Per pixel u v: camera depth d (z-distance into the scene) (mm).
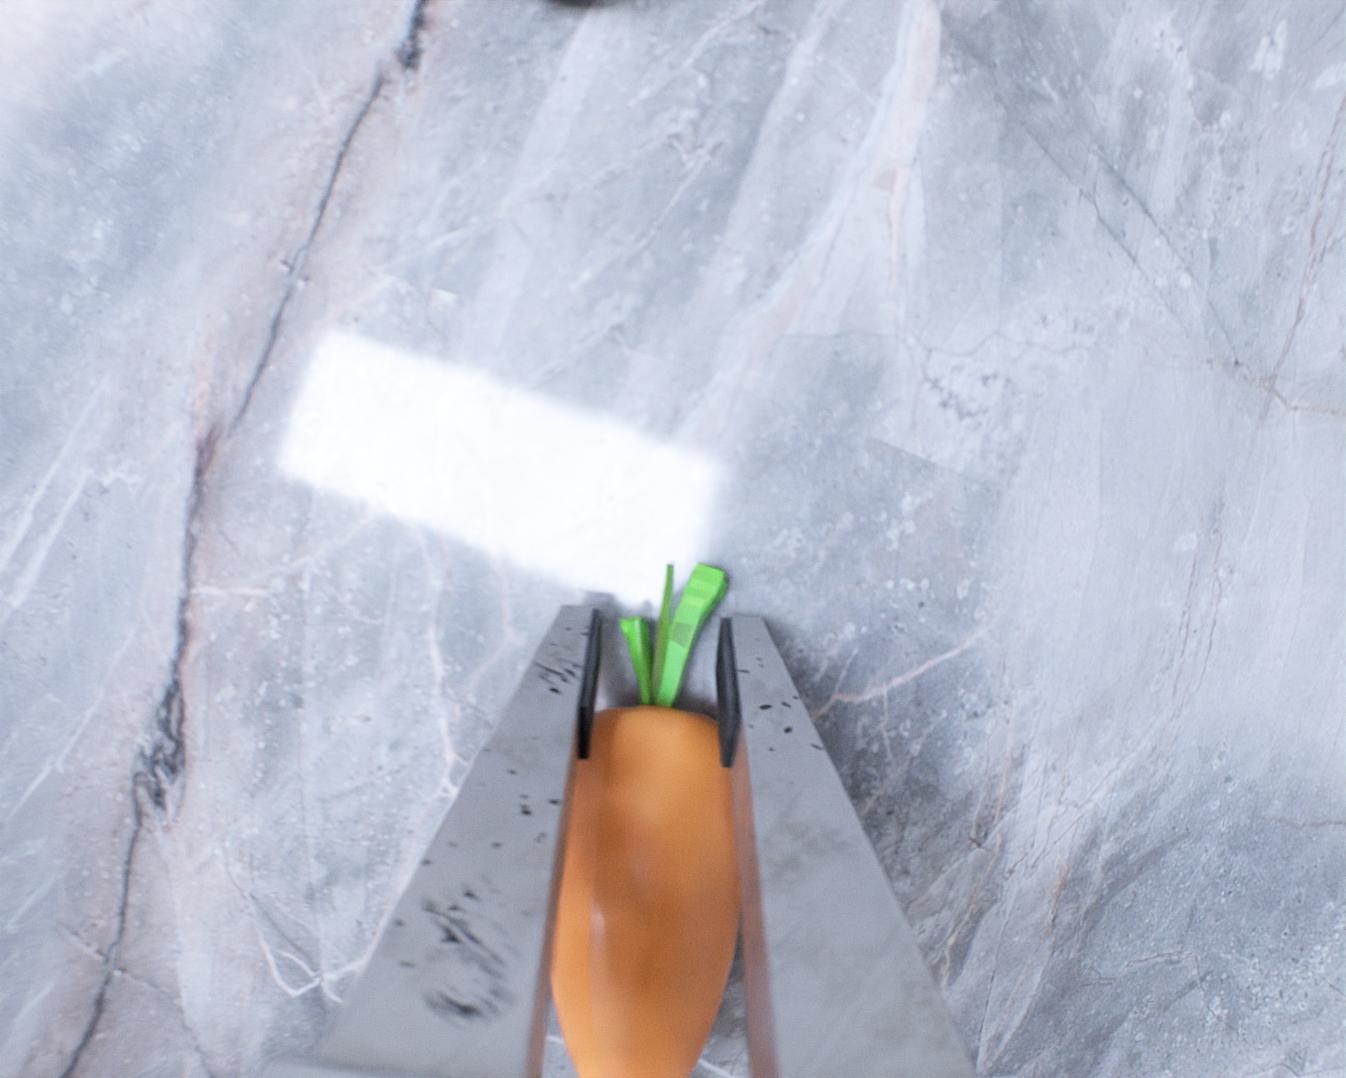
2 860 193
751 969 102
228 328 179
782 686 145
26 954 195
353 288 178
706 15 170
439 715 184
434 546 181
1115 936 183
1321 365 170
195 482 183
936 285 173
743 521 178
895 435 176
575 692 139
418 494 181
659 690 167
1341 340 169
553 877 104
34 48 176
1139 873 181
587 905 140
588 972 136
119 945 194
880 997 85
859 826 113
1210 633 176
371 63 173
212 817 189
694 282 175
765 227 174
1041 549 176
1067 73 167
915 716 180
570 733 129
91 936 194
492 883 99
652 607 180
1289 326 169
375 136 175
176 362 181
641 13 170
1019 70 168
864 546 178
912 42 168
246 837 189
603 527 180
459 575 182
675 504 179
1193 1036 184
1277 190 167
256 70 174
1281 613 175
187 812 189
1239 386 171
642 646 165
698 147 173
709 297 175
